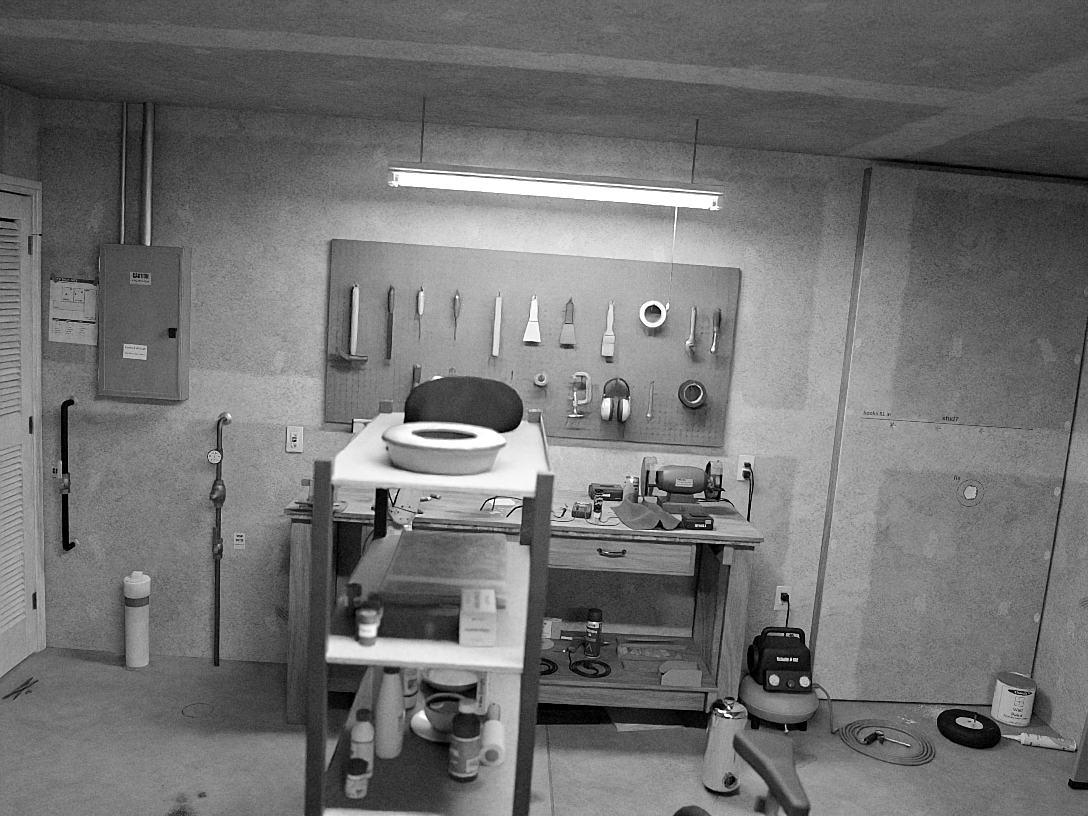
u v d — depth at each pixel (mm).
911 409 3919
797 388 3994
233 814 2925
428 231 3844
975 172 3881
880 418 3920
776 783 1573
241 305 3863
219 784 3091
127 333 3769
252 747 3353
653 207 3860
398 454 1563
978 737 3703
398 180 3231
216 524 3917
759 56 2361
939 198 3789
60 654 3992
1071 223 3823
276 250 3834
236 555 4022
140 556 4009
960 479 3972
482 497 3769
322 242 3836
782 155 3845
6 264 3580
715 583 4041
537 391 3932
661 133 3631
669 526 3484
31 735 3292
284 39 2526
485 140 3797
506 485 1509
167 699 3667
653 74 2651
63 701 3570
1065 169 3662
